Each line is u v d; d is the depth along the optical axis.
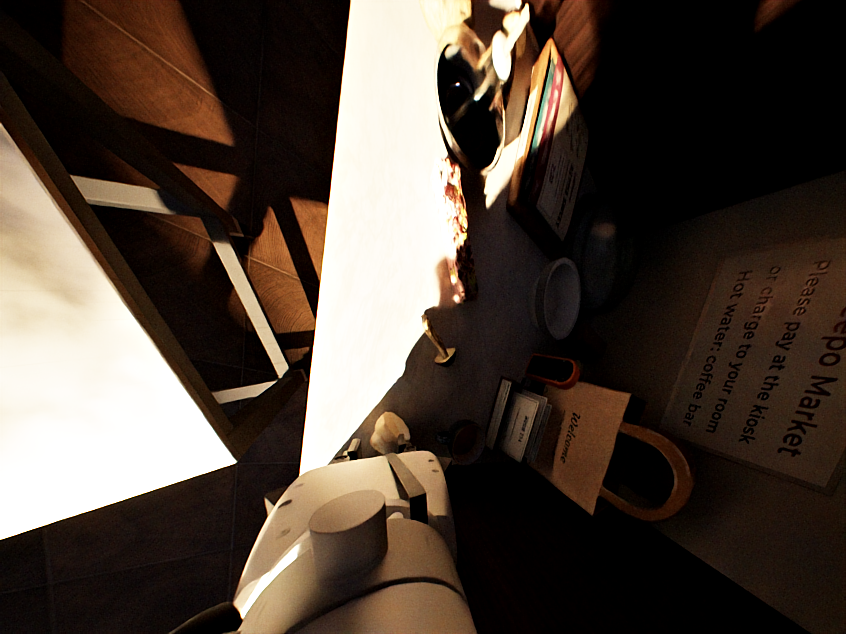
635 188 0.393
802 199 0.305
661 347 0.424
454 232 0.241
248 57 0.542
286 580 0.057
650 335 0.441
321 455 0.238
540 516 0.305
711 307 0.366
